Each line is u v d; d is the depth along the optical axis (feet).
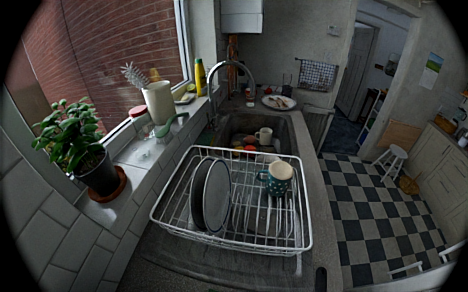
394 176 4.936
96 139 0.794
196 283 0.943
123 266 0.910
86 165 0.829
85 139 0.698
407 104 3.967
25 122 0.467
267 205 1.567
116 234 0.902
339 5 2.836
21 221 0.254
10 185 0.230
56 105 0.599
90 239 0.658
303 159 2.104
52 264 0.353
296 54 4.140
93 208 0.901
